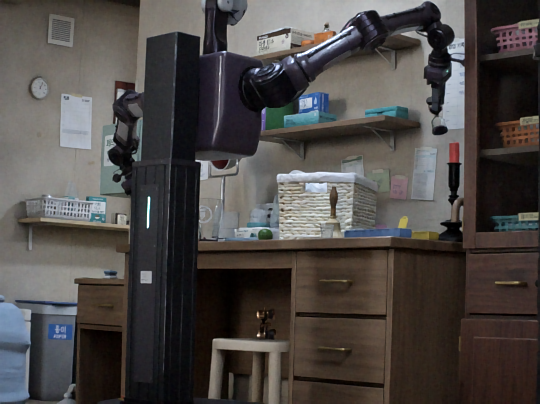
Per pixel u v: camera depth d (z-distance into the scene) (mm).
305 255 3422
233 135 3138
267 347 3531
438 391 3276
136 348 3071
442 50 3347
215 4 3262
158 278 3034
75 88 6437
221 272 4373
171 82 3090
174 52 3093
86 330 4553
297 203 3587
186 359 3050
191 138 3117
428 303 3261
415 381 3209
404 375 3178
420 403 3220
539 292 1815
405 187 3850
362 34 3103
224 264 3710
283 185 3612
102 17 6583
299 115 4054
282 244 3455
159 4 4981
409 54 3887
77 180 6420
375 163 3963
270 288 4236
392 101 3928
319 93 4026
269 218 4281
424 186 3789
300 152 4234
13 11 6176
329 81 4163
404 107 3804
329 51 3098
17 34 6189
